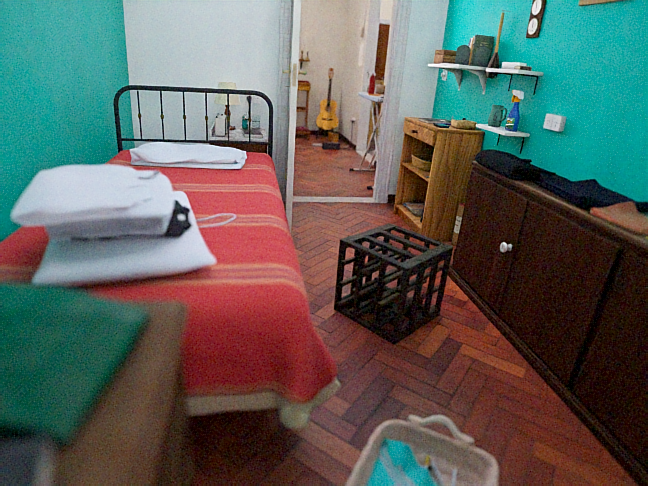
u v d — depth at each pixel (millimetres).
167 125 3228
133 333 595
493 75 2568
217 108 3245
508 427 1437
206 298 1090
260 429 1365
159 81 3095
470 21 2910
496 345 1888
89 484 395
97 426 461
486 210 2118
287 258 1352
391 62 3376
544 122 2147
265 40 3112
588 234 1465
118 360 543
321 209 3503
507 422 1459
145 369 554
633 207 1526
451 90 3211
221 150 2627
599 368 1411
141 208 1117
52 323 554
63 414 444
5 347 495
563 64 2041
